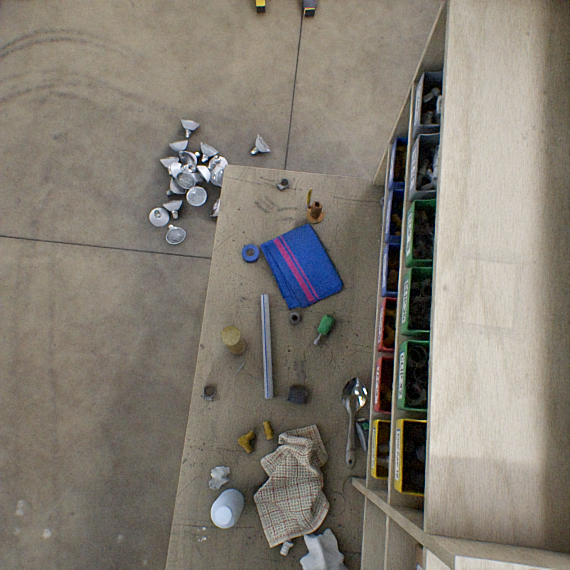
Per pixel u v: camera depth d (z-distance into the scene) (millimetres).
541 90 889
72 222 2621
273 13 2891
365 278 1624
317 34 2862
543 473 752
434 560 727
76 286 2547
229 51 2839
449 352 791
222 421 1527
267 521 1464
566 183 852
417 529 783
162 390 2435
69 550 2285
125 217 2627
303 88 2790
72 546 2289
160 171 2683
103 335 2493
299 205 1679
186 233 2609
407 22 2877
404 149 1400
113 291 2542
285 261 1627
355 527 1464
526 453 758
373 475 1210
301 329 1588
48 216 2628
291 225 1664
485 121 877
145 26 2873
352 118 2750
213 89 2788
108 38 2856
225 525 1293
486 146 867
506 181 853
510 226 836
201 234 2607
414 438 984
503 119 878
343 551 1450
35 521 2312
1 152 2705
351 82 2797
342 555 1409
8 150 2708
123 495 2334
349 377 1555
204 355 1570
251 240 1653
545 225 836
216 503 1309
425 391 1031
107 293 2539
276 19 2883
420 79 1147
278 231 1659
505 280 816
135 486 2342
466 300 809
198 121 2747
